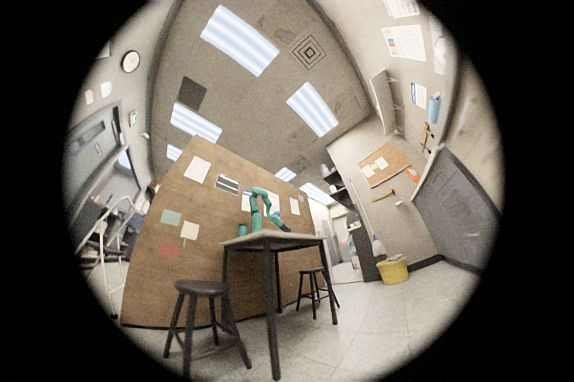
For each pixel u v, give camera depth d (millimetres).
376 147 1782
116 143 908
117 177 2193
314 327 490
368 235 1395
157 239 552
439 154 365
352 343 254
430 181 554
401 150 1407
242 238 635
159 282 410
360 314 495
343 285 1309
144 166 2045
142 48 464
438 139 299
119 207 1996
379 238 1266
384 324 294
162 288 401
